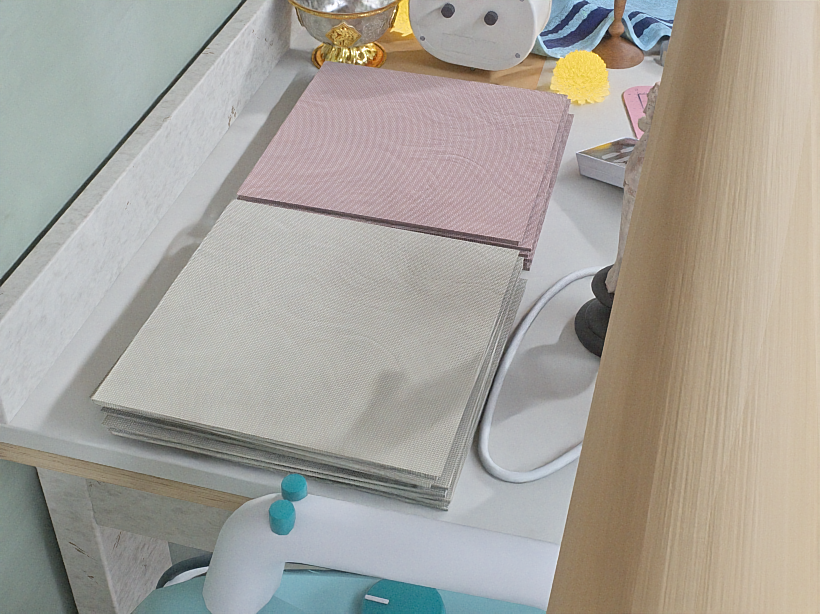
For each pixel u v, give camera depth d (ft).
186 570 2.129
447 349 2.431
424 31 3.476
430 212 2.851
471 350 2.430
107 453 2.363
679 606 0.200
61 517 2.736
